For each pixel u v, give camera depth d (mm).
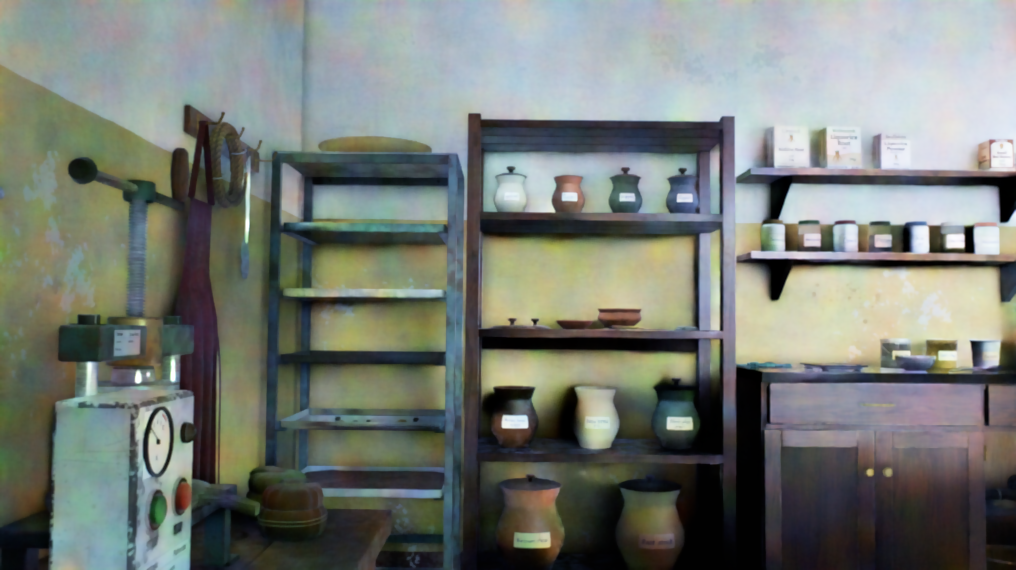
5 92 1395
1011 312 3380
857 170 3197
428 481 3071
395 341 3381
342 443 3363
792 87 3425
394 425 2882
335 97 3428
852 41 3434
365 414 3329
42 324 1516
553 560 3056
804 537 2827
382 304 3388
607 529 3344
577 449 3051
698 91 3425
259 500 1780
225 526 1458
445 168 3178
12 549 1155
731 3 3442
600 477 3354
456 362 3343
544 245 3398
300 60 3378
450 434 2867
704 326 3331
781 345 3376
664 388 3067
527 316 3384
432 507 3350
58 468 791
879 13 3439
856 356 3374
